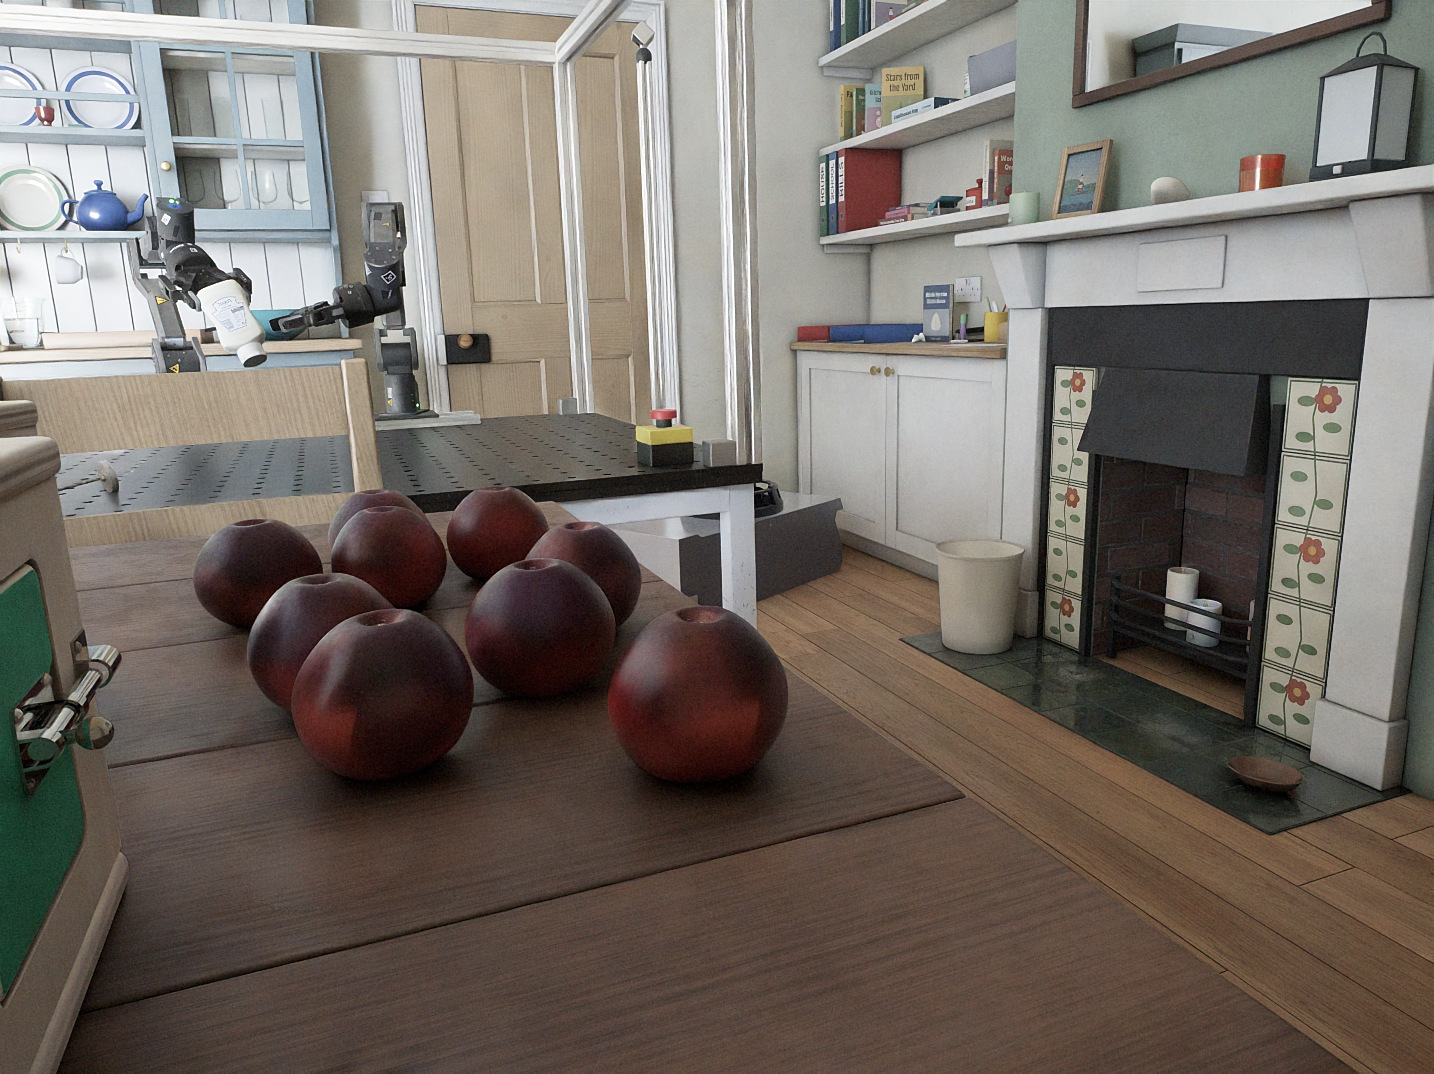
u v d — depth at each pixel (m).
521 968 0.287
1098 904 0.309
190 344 1.990
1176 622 2.382
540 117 3.561
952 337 3.459
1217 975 0.274
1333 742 1.967
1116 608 2.613
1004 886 0.320
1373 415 1.832
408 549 0.634
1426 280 1.693
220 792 0.402
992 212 3.031
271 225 3.074
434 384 3.583
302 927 0.310
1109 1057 0.246
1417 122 1.752
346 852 0.353
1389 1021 1.297
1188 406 2.215
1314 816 1.805
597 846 0.352
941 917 0.304
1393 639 1.843
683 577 2.984
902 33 3.479
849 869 0.332
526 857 0.346
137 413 1.025
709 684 0.373
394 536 0.632
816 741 0.433
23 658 0.262
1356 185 1.675
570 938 0.300
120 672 0.549
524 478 1.374
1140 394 2.347
